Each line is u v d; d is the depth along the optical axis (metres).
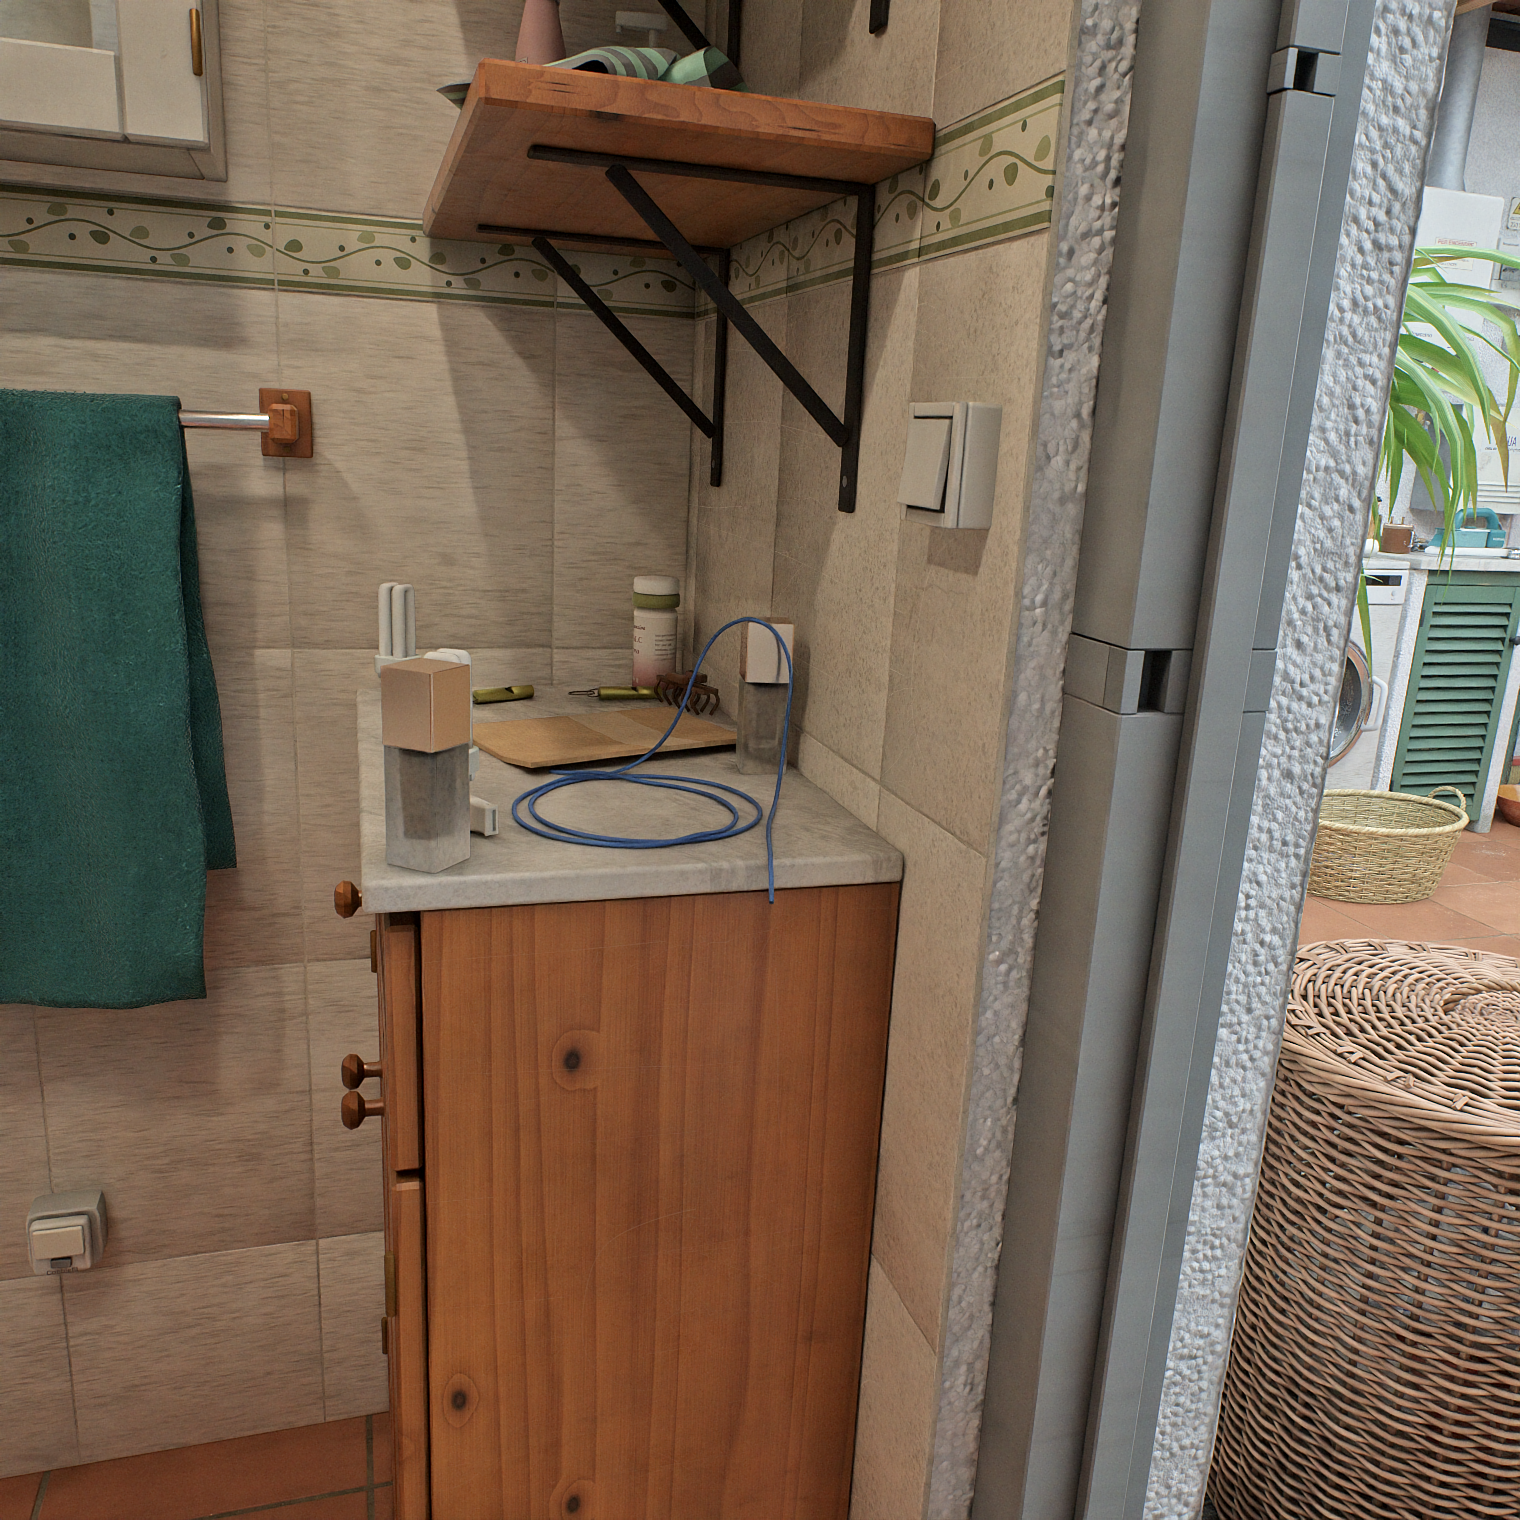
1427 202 3.806
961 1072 0.741
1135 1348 0.739
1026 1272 0.747
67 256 1.085
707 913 0.777
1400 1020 1.221
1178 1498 0.889
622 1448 0.861
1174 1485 0.883
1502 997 1.276
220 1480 1.362
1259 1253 1.278
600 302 1.118
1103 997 0.682
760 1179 0.838
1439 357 1.258
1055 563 0.673
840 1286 0.880
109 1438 1.373
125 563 1.079
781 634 0.944
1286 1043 1.194
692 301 1.248
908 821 0.803
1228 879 0.687
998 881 0.714
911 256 0.771
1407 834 3.248
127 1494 1.339
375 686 1.254
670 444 1.279
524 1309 0.810
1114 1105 0.703
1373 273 0.686
